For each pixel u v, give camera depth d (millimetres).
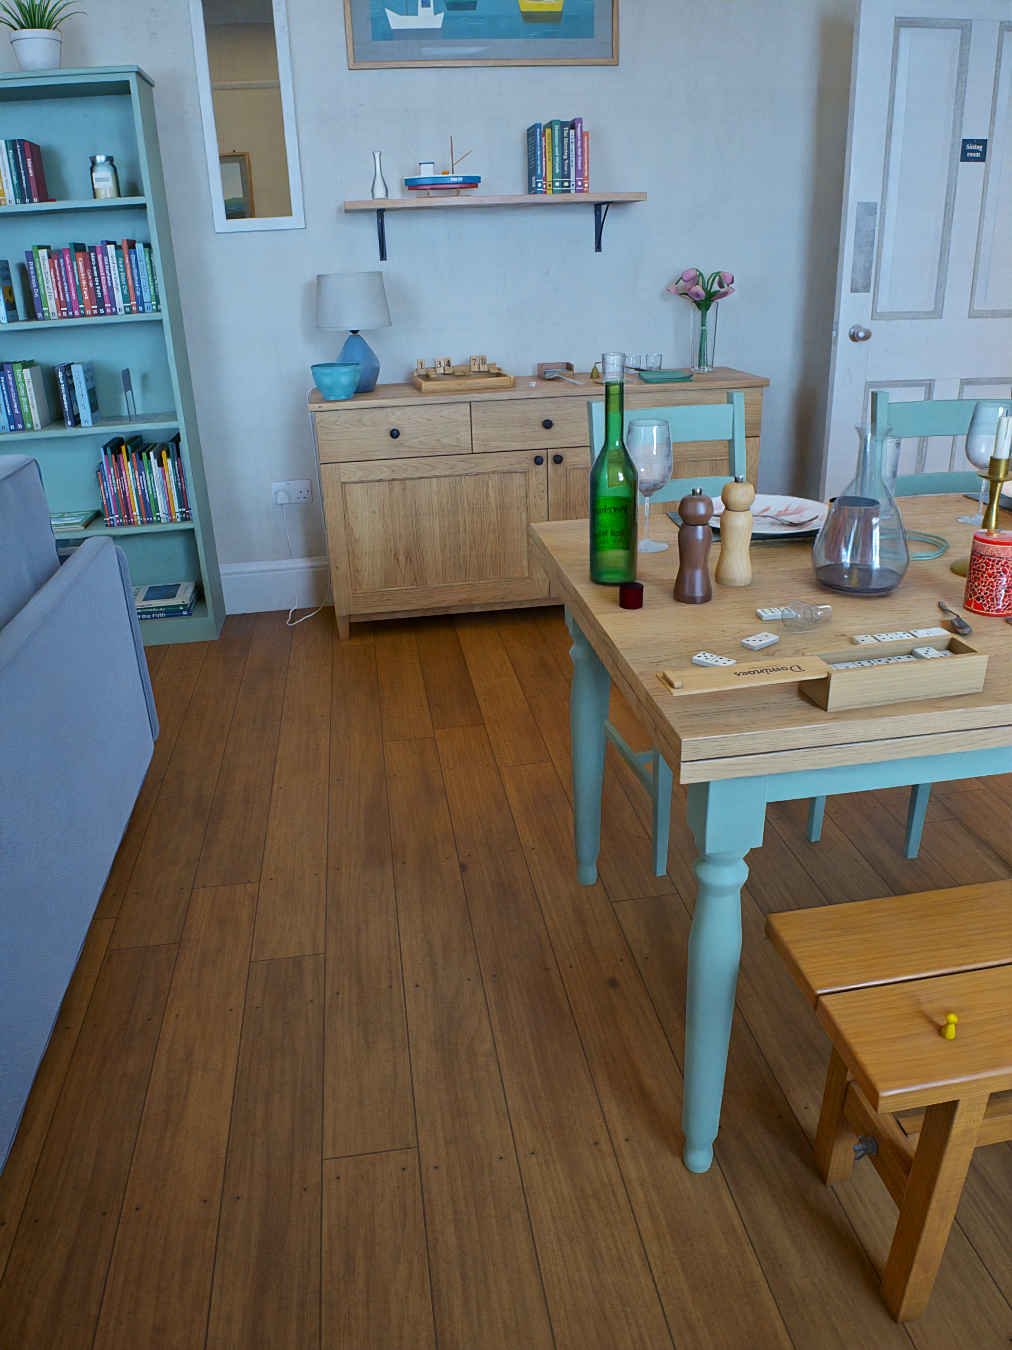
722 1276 1228
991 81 2906
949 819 2202
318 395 3211
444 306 3383
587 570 1537
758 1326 1163
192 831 2279
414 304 3366
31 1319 1193
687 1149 1373
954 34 2852
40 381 3151
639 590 1357
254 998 1749
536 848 2166
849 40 3221
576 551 1636
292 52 3006
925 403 2123
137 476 3209
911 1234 1105
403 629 3465
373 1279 1243
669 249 3416
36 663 1674
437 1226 1314
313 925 1940
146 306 3027
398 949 1864
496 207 3280
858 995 1068
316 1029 1673
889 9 2796
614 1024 1660
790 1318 1170
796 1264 1237
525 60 3093
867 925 1179
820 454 3801
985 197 3052
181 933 1928
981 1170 1350
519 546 3331
